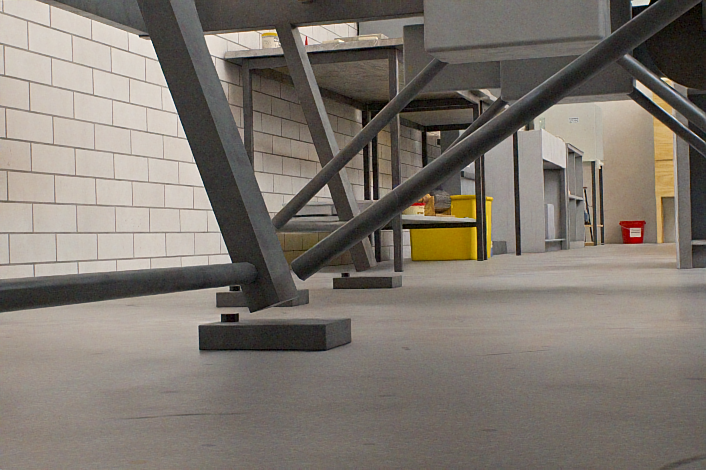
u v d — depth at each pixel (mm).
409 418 801
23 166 3175
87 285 984
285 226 2447
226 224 1363
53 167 3321
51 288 930
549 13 2006
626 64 2087
